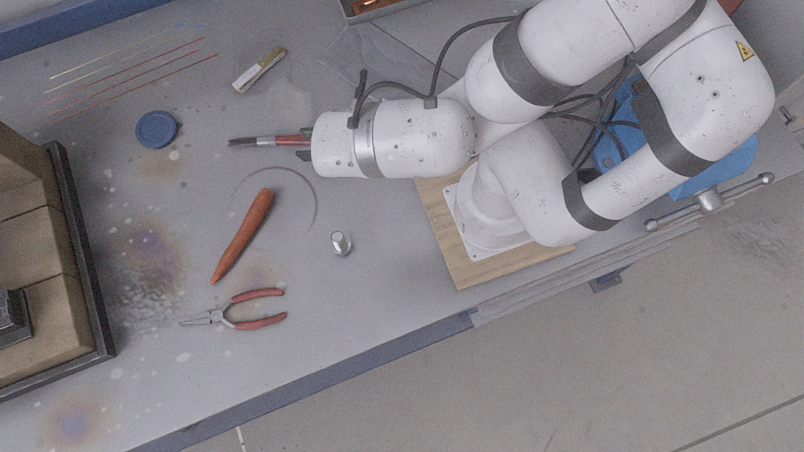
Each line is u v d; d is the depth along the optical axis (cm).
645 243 110.7
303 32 105.8
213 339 89.0
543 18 48.1
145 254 93.9
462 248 90.4
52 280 86.1
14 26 101.7
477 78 50.4
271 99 101.7
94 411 86.5
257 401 150.7
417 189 94.3
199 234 94.5
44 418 86.6
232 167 98.0
